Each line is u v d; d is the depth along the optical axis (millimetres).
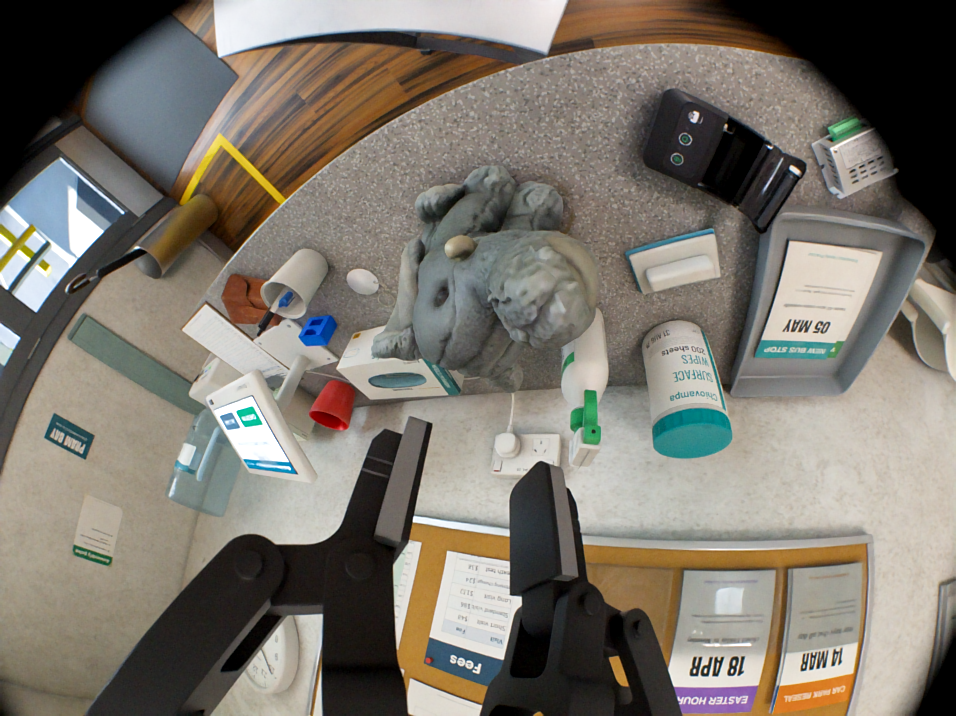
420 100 534
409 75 443
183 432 1112
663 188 173
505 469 494
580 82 106
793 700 139
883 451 175
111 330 715
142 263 745
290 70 359
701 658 253
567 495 86
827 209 80
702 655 254
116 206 522
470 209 205
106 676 517
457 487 562
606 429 474
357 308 440
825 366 240
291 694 519
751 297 227
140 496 903
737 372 313
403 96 519
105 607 644
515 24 75
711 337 318
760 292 194
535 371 513
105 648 573
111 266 536
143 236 718
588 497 444
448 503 556
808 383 275
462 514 534
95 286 581
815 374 265
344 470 731
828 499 234
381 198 255
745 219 156
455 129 173
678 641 280
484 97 138
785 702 145
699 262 209
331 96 495
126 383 827
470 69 415
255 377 377
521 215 221
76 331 550
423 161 209
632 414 461
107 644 591
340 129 631
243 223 1020
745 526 304
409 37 240
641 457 427
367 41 182
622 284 301
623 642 56
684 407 278
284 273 301
